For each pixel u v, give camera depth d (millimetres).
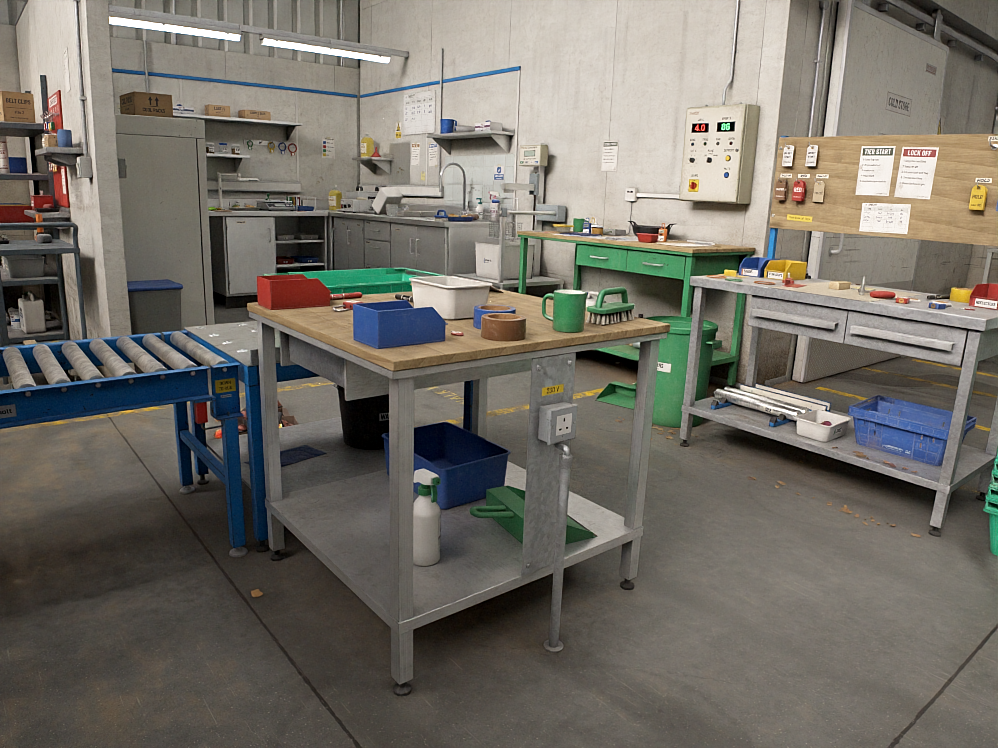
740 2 4002
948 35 5024
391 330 1472
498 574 1754
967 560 2293
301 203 7404
